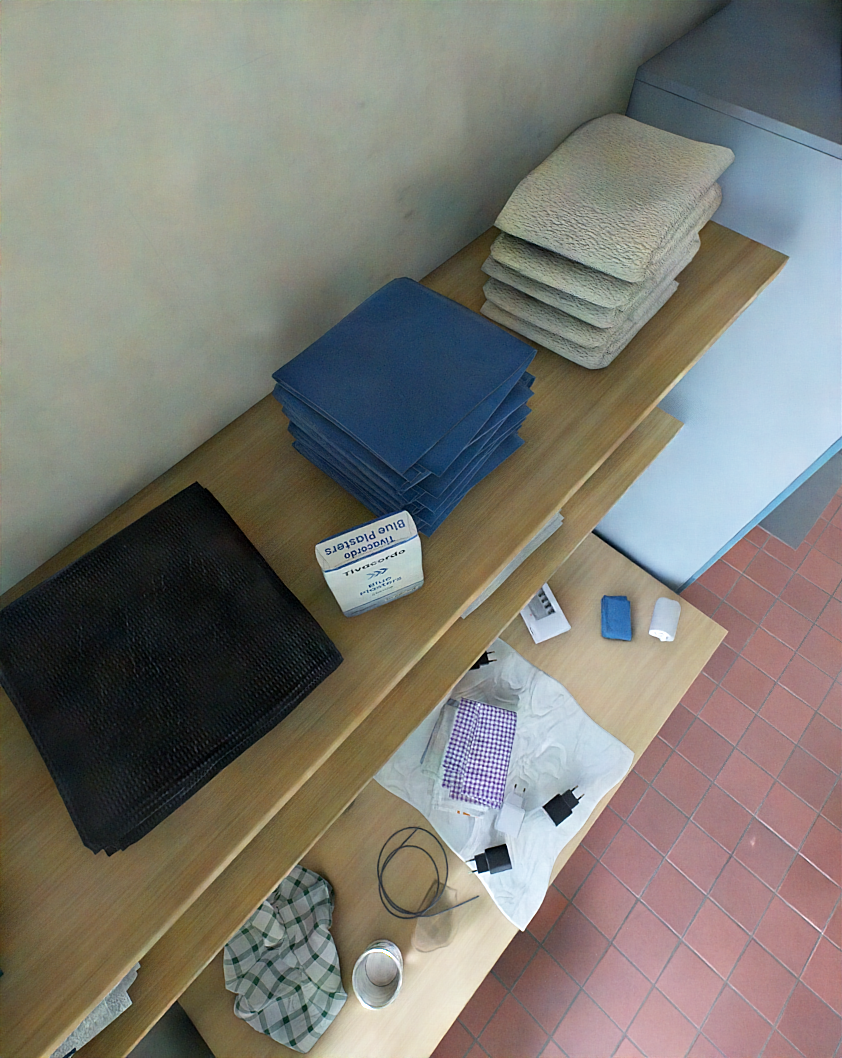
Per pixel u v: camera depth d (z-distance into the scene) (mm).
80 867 386
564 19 570
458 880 1085
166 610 425
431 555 488
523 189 516
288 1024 985
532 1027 1668
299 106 416
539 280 528
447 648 772
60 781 368
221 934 628
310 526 504
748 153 650
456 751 1170
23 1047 342
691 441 1010
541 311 568
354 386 443
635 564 1382
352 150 474
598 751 1186
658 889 1820
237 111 384
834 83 642
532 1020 1676
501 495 515
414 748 1196
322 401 436
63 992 354
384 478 417
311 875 1084
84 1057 582
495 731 1183
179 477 532
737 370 849
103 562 441
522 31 537
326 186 477
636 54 705
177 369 478
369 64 437
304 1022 984
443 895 1074
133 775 367
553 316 564
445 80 503
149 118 348
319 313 565
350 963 1029
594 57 645
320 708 431
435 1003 1000
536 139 658
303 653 404
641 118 704
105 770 371
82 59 306
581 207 498
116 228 372
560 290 538
